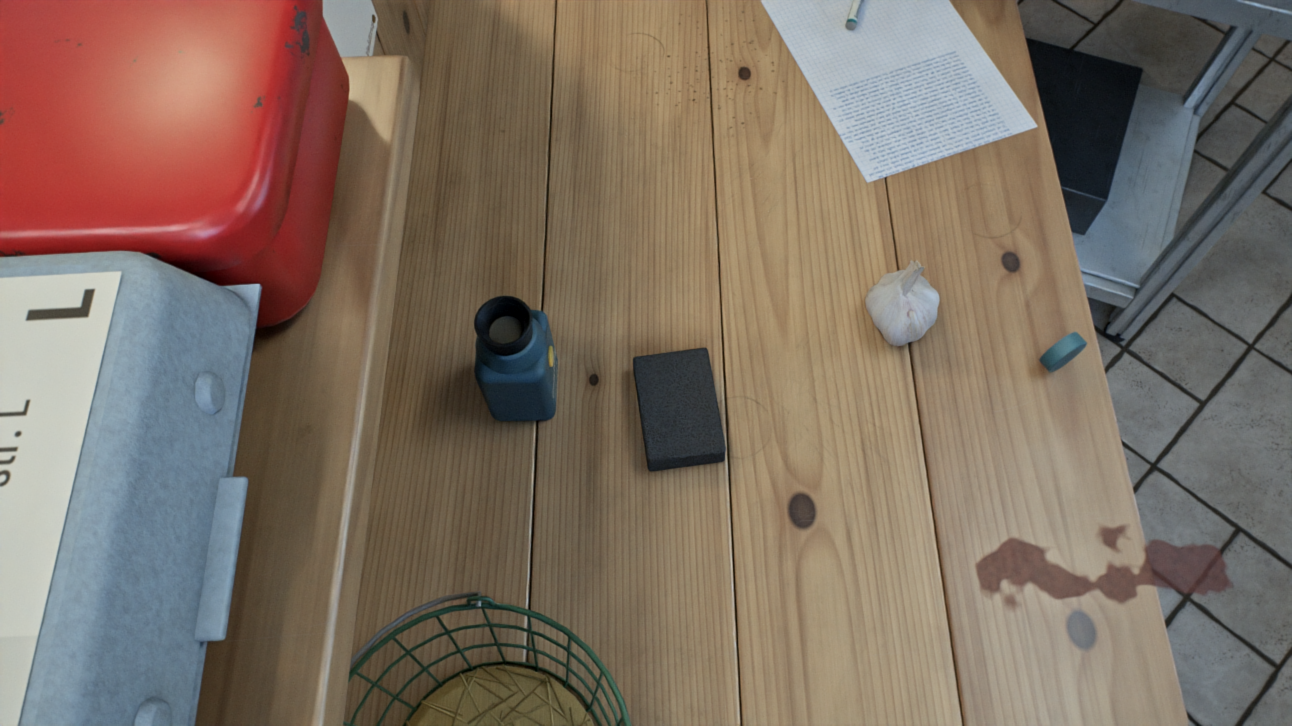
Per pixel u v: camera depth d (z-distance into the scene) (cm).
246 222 25.3
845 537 71.6
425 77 92.8
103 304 22.6
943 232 82.7
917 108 88.6
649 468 73.6
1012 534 71.2
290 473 28.2
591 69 92.4
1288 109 120.6
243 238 25.6
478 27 95.4
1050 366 74.8
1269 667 147.9
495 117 90.3
